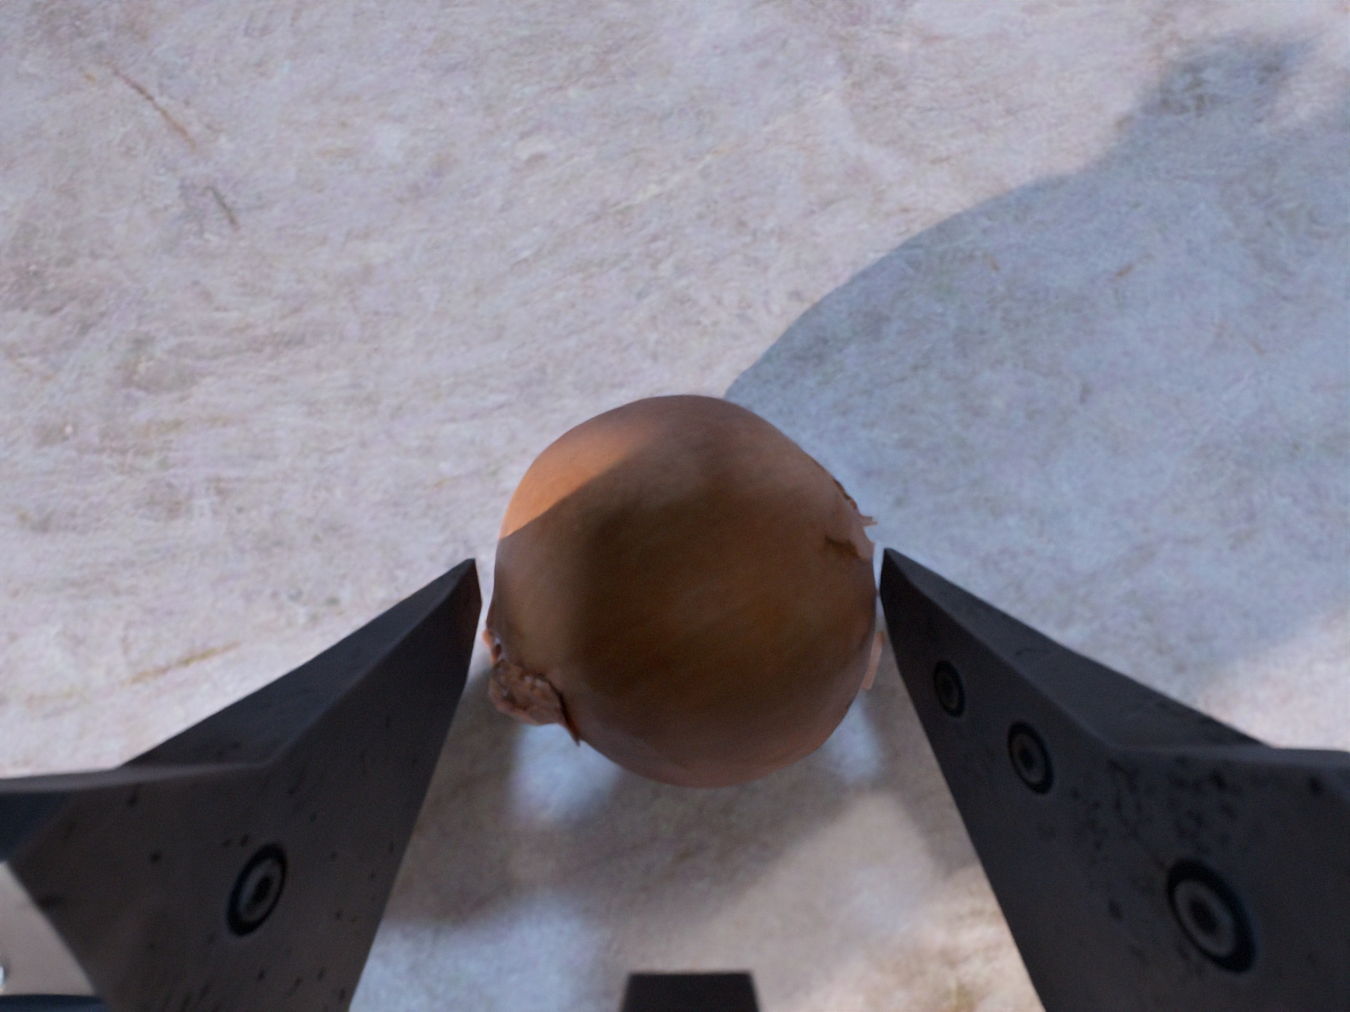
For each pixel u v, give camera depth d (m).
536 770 0.163
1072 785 0.075
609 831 0.160
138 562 0.175
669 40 0.205
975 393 0.181
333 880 0.082
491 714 0.166
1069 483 0.176
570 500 0.106
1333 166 0.193
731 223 0.192
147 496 0.178
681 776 0.109
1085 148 0.196
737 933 0.155
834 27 0.205
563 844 0.160
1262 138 0.195
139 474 0.180
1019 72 0.201
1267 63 0.201
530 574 0.106
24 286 0.192
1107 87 0.200
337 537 0.175
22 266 0.193
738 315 0.187
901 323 0.185
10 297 0.191
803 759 0.163
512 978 0.154
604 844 0.159
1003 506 0.175
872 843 0.159
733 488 0.102
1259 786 0.054
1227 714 0.163
